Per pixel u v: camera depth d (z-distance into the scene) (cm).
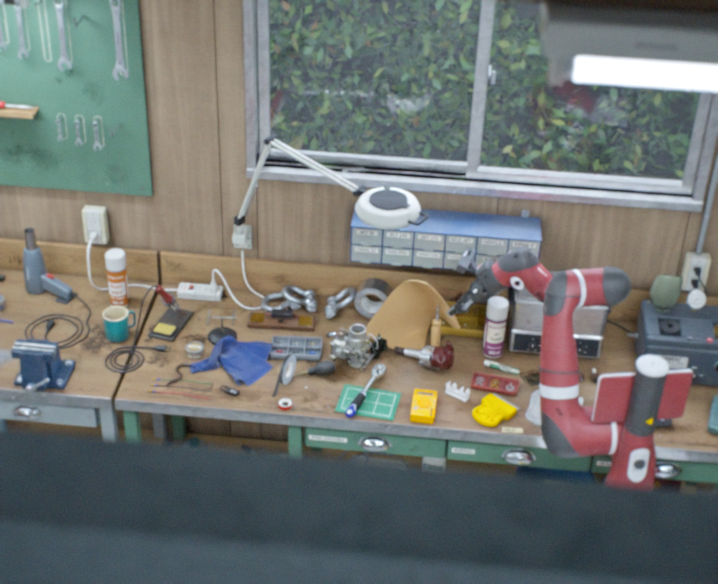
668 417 334.5
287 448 459.6
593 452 338.6
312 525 90.4
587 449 337.2
